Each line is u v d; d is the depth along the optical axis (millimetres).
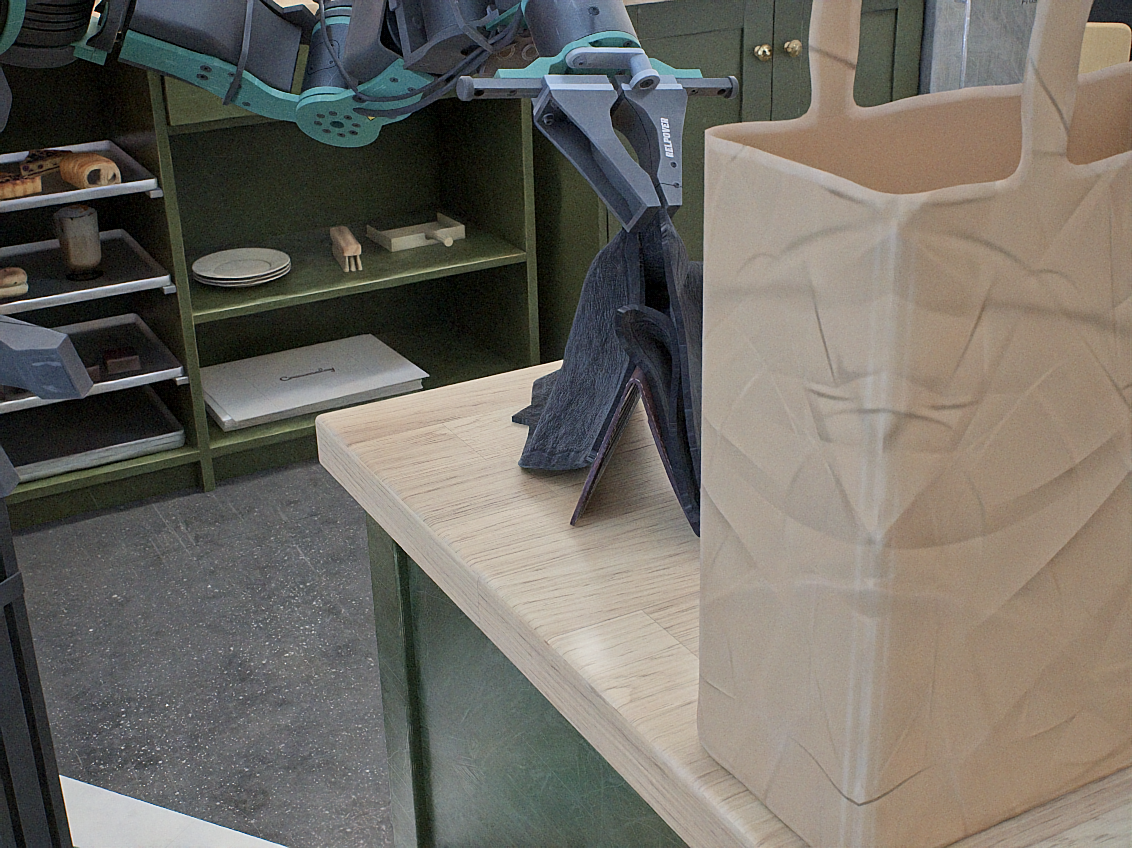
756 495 554
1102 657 579
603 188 833
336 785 2071
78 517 2837
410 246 3127
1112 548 558
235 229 3193
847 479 499
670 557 786
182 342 2805
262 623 2467
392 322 3450
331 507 2846
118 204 3048
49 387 602
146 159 2740
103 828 1264
